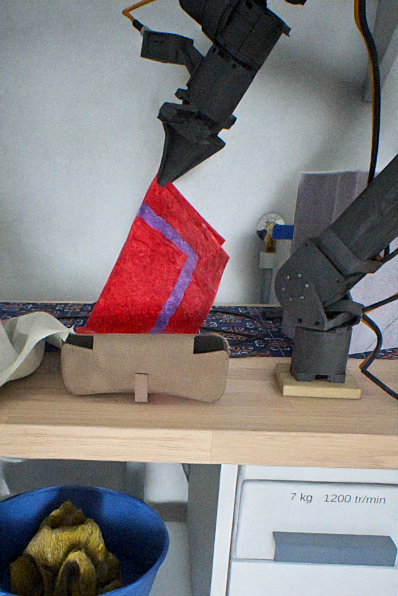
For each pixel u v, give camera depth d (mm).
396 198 547
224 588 706
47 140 1047
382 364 767
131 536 1095
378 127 557
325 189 737
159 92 1004
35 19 971
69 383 653
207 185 1061
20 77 1008
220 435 576
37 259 1138
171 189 719
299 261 623
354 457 577
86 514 1135
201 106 640
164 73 991
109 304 810
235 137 1025
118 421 595
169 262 780
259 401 646
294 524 662
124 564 1095
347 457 577
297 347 663
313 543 646
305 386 652
